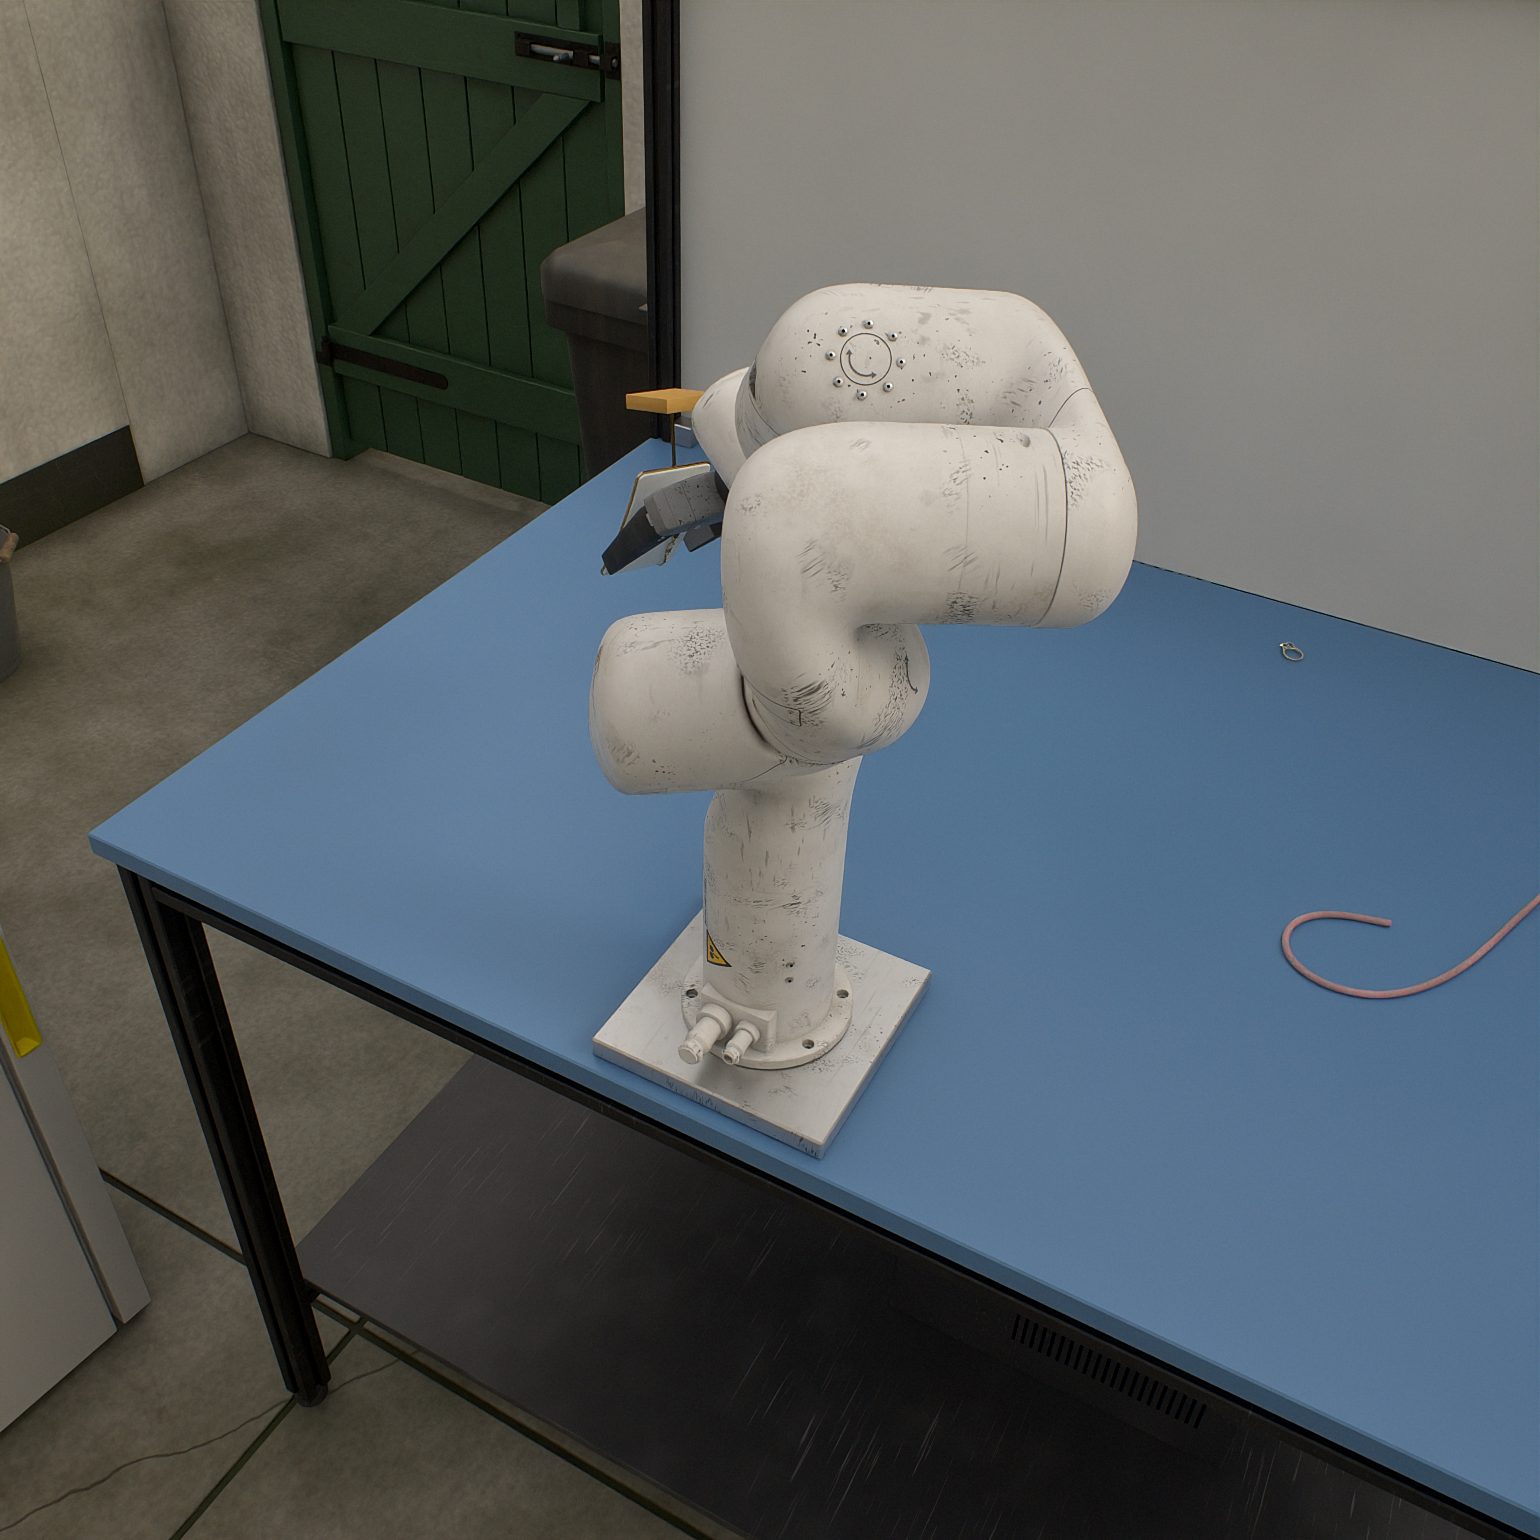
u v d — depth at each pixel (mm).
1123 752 1360
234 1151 1464
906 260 1578
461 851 1220
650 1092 1029
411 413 3545
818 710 629
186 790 1268
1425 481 1441
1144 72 1364
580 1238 1714
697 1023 1017
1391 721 1415
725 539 596
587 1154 1807
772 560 582
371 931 1143
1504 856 1263
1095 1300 914
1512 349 1341
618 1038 1043
